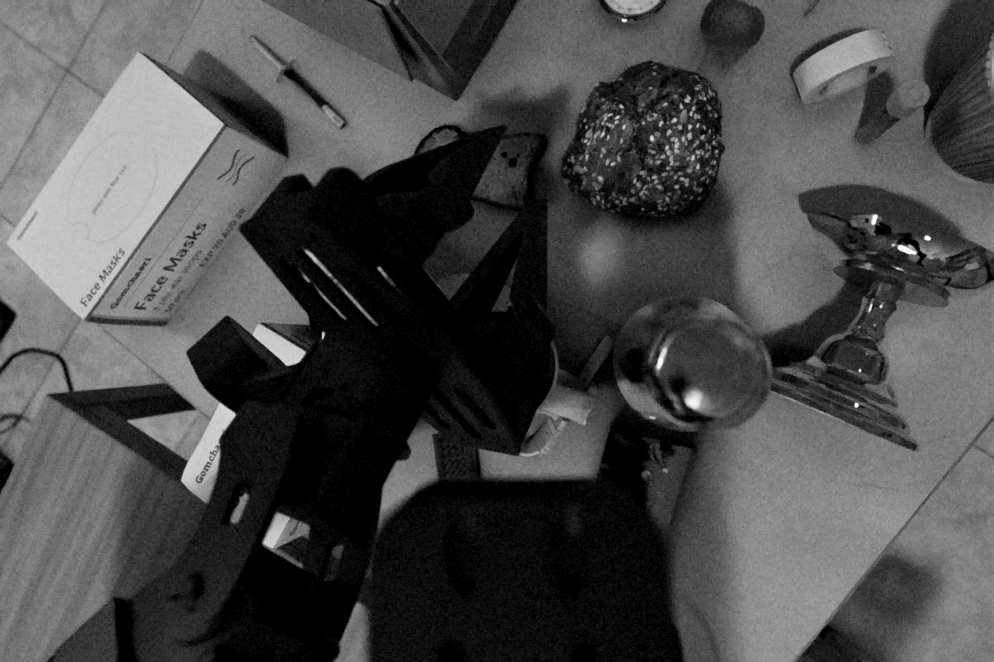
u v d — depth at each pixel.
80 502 0.602
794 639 0.433
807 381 0.362
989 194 0.413
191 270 0.541
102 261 0.485
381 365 0.227
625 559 0.095
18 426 1.558
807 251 0.439
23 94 1.588
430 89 0.512
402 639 0.096
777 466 0.439
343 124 0.525
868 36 0.385
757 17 0.423
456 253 0.502
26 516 0.617
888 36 0.430
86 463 0.602
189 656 0.174
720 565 0.446
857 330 0.378
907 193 0.424
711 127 0.431
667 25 0.467
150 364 0.569
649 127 0.425
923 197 0.422
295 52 0.544
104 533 0.594
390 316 0.225
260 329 0.415
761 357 0.207
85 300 0.487
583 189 0.458
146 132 0.478
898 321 0.423
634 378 0.273
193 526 0.571
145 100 0.479
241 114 0.555
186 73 0.570
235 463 0.207
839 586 0.427
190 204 0.485
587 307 0.475
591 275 0.475
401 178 0.258
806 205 0.440
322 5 0.404
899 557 1.080
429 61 0.434
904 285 0.363
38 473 0.615
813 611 0.430
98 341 1.507
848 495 0.427
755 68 0.451
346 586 0.221
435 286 0.239
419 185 0.264
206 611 0.174
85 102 1.540
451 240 0.503
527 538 0.097
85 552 0.599
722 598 0.445
